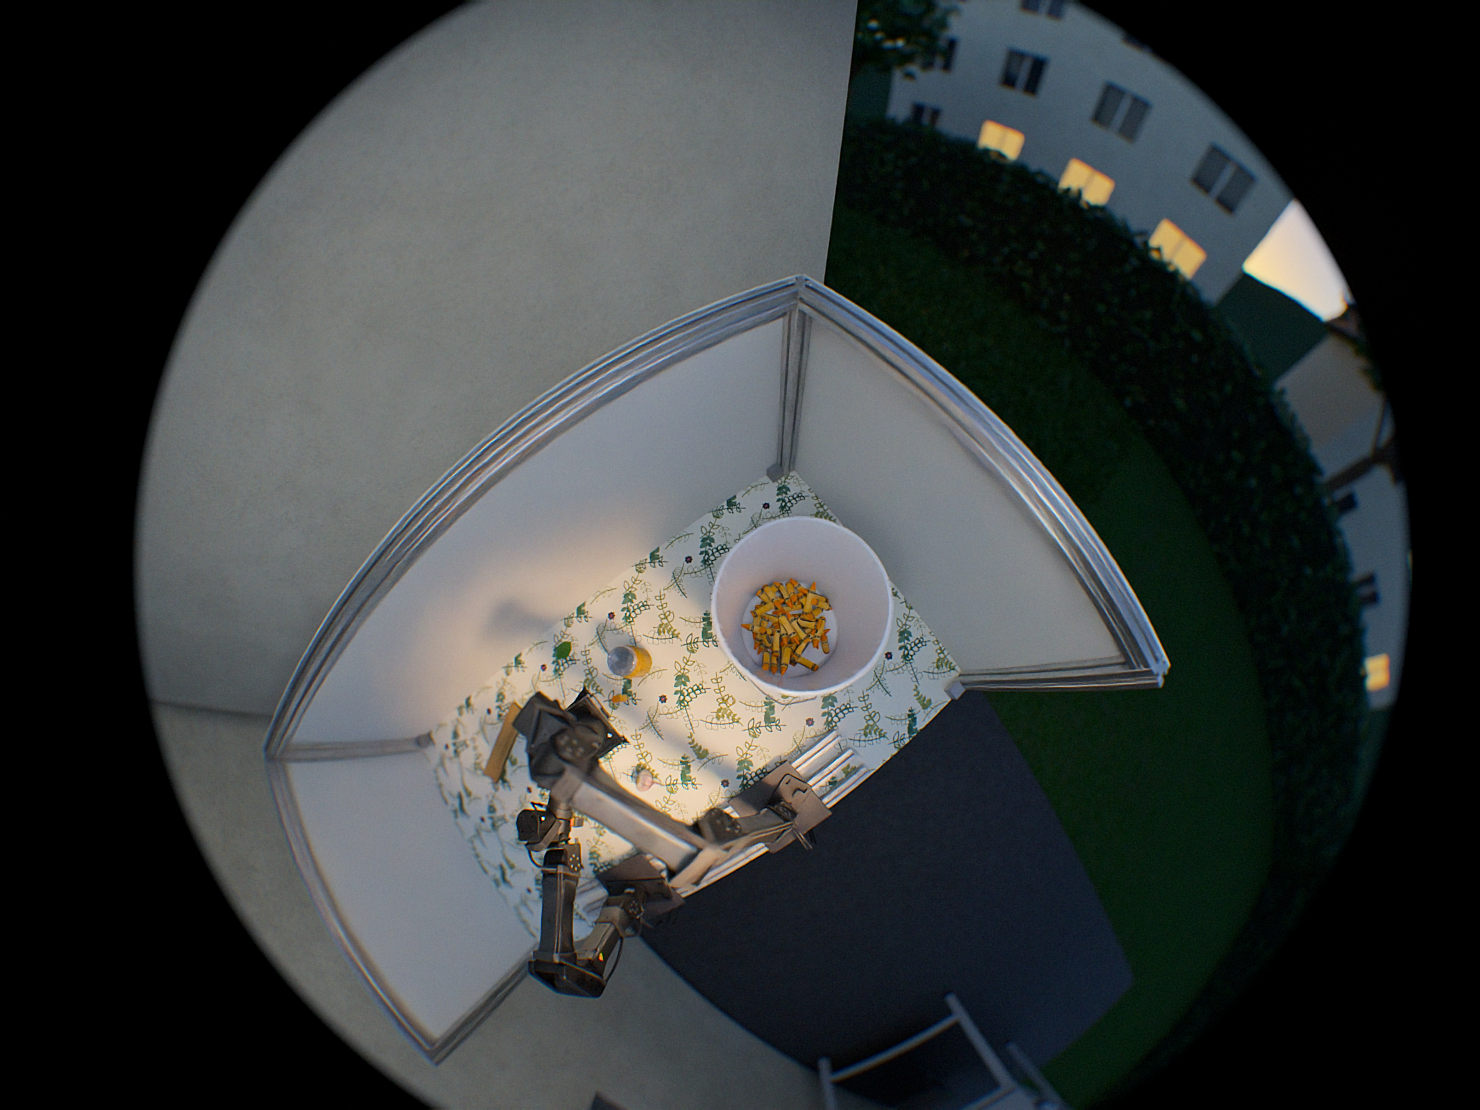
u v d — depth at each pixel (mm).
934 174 2159
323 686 307
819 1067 681
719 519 987
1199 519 1897
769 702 838
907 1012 860
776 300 451
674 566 943
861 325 421
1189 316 1103
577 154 180
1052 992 726
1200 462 1694
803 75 166
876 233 3070
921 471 572
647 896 614
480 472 356
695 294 472
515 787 728
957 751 1419
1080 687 420
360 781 418
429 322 235
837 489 885
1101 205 1148
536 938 549
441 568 444
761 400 718
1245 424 1054
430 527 347
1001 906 1099
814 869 1247
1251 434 1027
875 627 599
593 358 466
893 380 487
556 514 580
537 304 328
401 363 242
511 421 367
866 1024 843
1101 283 1702
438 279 202
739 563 636
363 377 207
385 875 302
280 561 206
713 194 319
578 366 460
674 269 409
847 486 832
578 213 252
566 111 123
